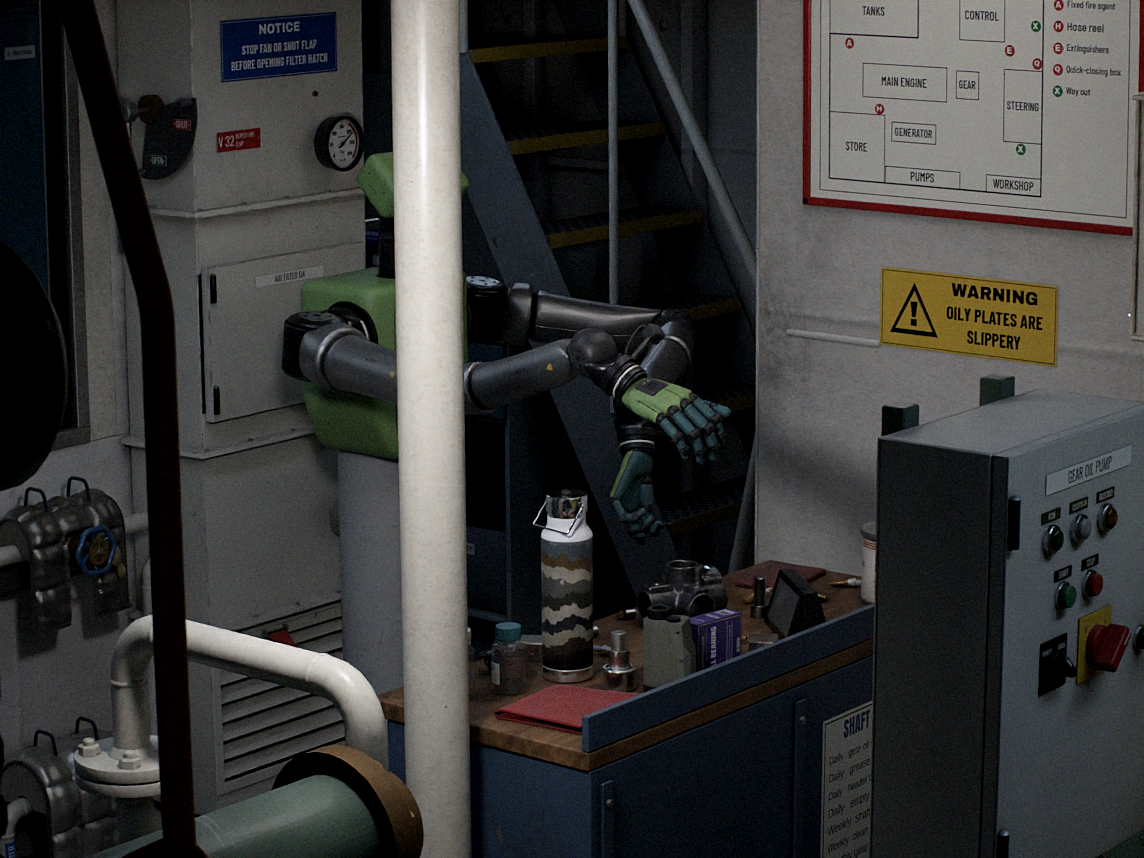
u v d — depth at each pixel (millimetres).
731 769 4001
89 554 4769
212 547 5006
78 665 5055
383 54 7965
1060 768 2735
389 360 4355
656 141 7362
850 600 4476
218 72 4874
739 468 7459
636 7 6507
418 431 3660
